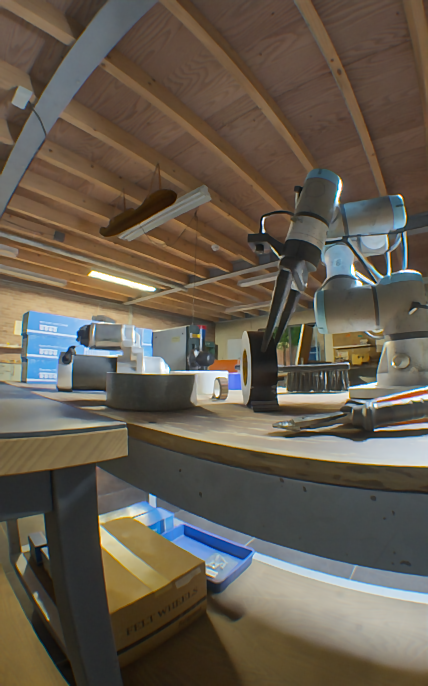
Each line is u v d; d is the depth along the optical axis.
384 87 1.649
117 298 7.291
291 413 0.340
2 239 3.633
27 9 0.900
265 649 0.391
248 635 0.437
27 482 0.168
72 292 6.520
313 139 2.309
